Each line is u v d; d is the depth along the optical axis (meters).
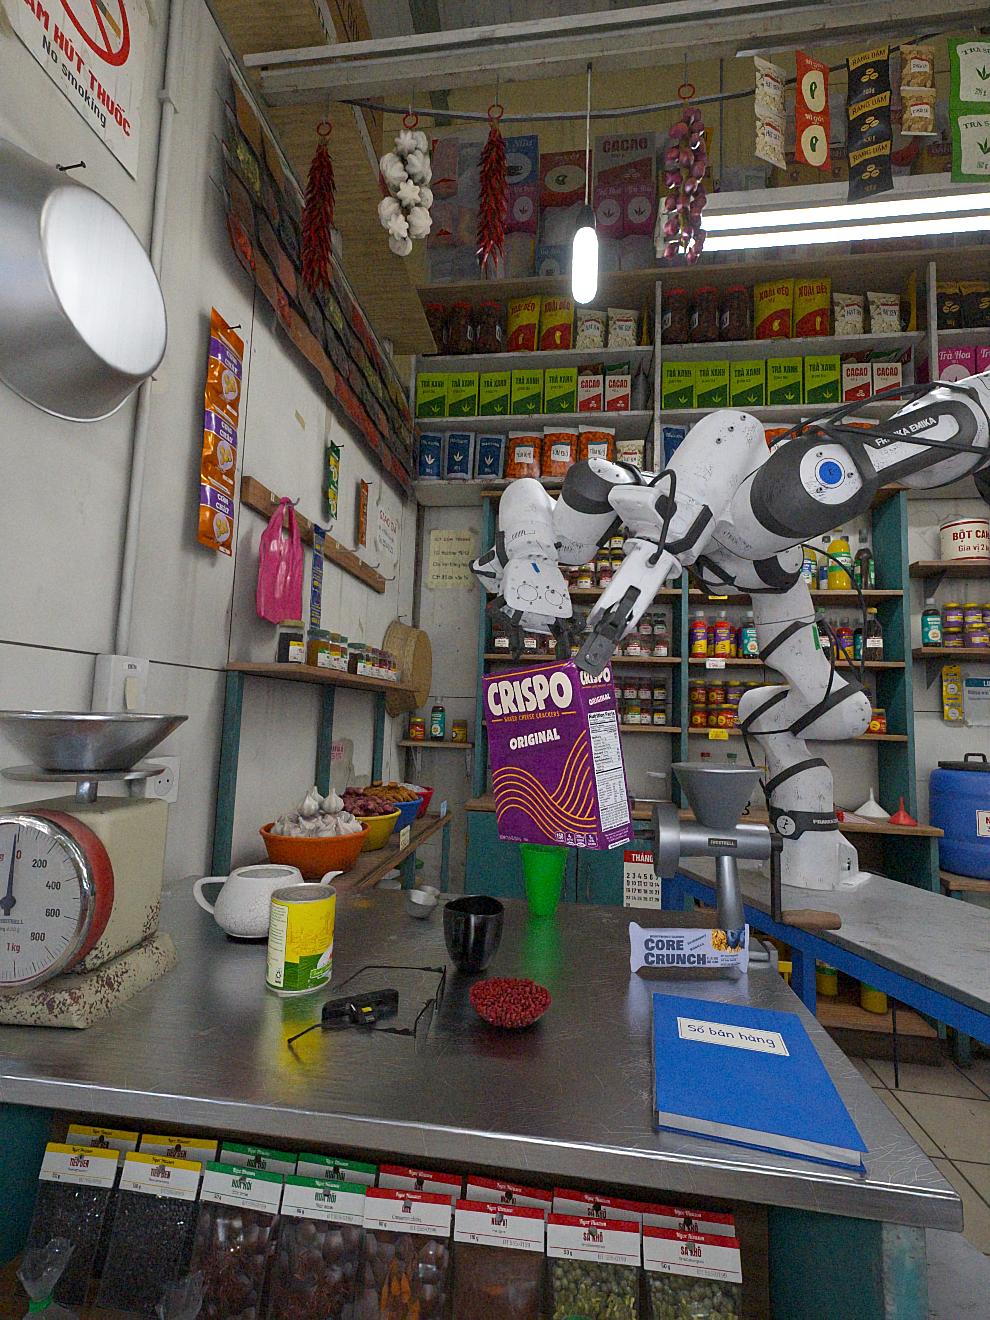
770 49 1.233
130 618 0.974
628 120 3.361
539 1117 0.484
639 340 2.515
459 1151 0.466
